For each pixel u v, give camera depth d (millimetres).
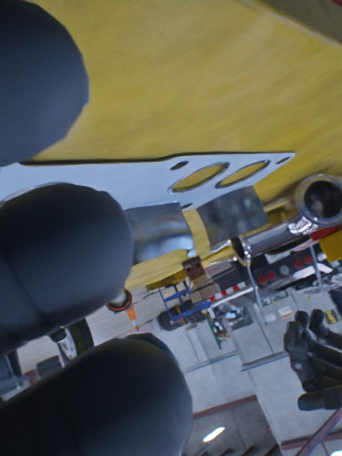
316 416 17838
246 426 26676
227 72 199
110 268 70
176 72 182
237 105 236
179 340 28642
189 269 720
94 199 72
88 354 73
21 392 75
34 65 57
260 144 314
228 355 26884
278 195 522
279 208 534
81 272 68
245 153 315
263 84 226
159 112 208
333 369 737
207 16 156
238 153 309
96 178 243
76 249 67
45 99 59
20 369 7552
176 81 188
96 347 76
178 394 70
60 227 68
